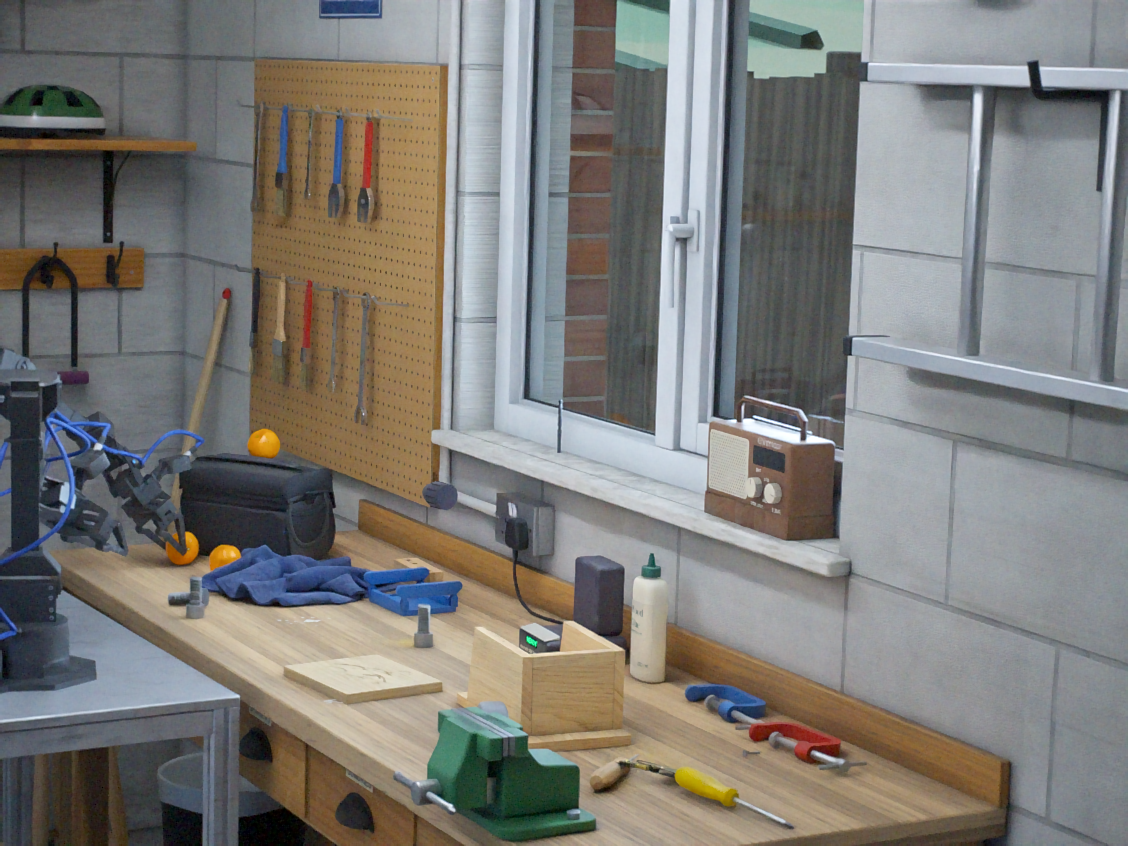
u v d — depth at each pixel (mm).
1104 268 2871
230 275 5505
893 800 3187
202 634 3982
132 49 5638
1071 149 3019
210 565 4397
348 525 4989
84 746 3519
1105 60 2959
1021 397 3121
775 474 3589
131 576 4405
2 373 3636
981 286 3095
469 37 4433
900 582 3362
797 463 3558
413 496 4663
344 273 4902
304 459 5176
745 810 3125
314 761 3582
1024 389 2971
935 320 3270
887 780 3276
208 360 5496
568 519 4178
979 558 3209
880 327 3378
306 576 4288
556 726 3395
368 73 4763
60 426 3740
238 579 4264
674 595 3884
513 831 2971
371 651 3902
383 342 4753
